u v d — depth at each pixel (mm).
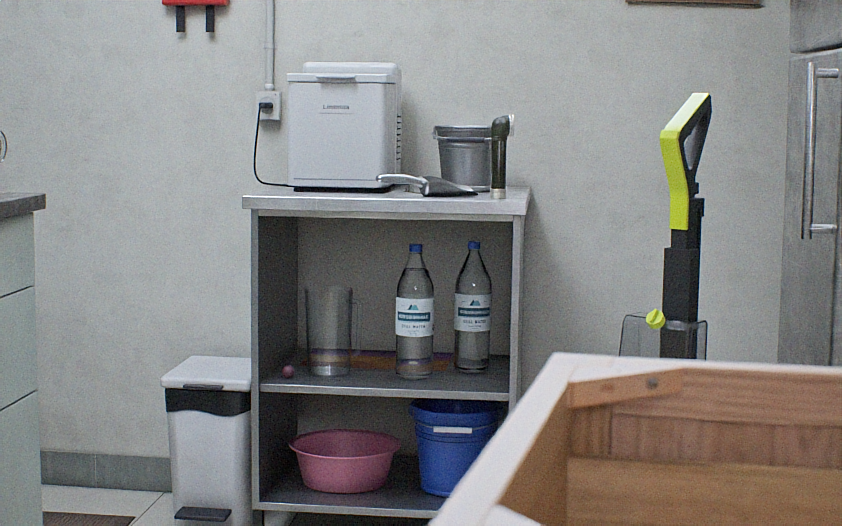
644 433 1065
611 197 3413
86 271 3582
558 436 935
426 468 3168
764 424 1041
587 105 3395
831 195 2535
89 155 3547
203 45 3484
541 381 981
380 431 3540
